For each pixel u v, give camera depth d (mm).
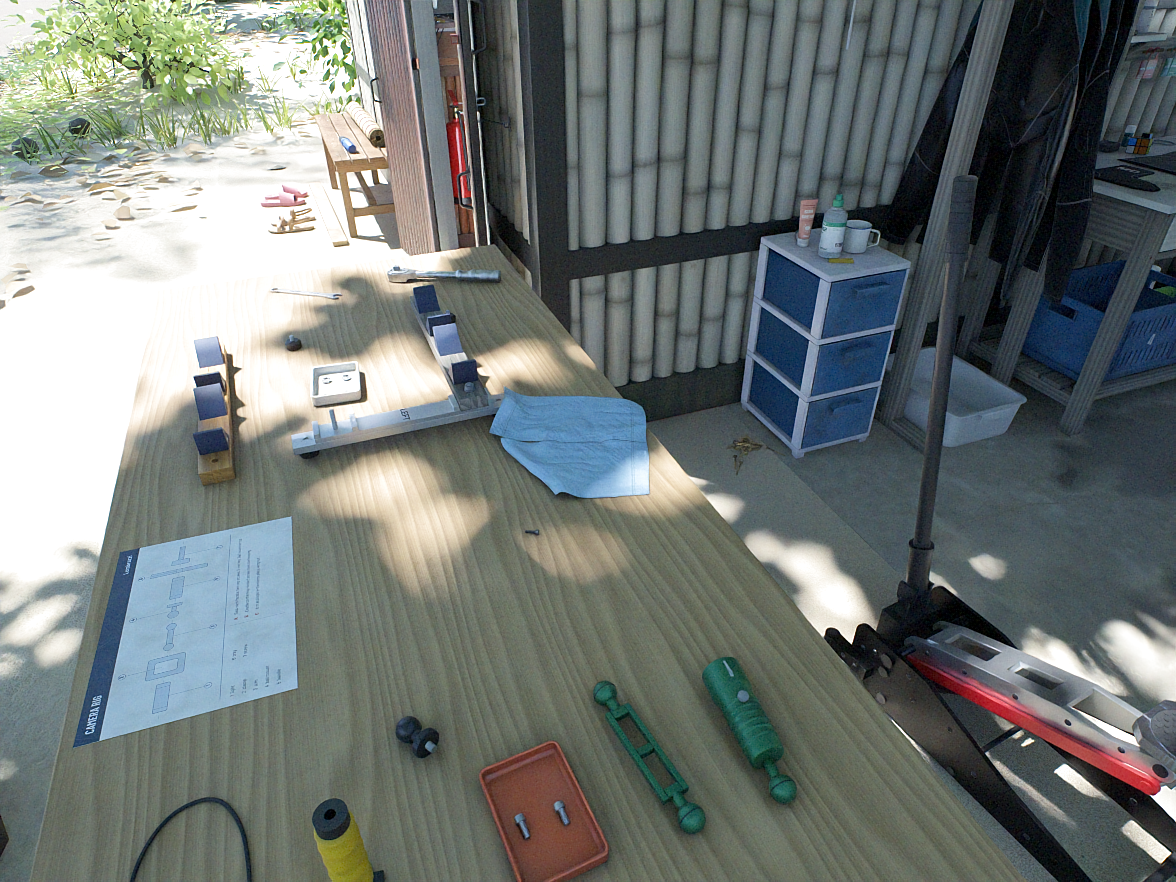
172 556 959
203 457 1102
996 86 2131
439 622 864
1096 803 1508
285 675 804
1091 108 1989
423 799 688
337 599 895
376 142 4242
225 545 975
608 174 2169
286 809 682
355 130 4598
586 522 1007
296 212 4575
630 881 628
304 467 1117
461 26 1951
